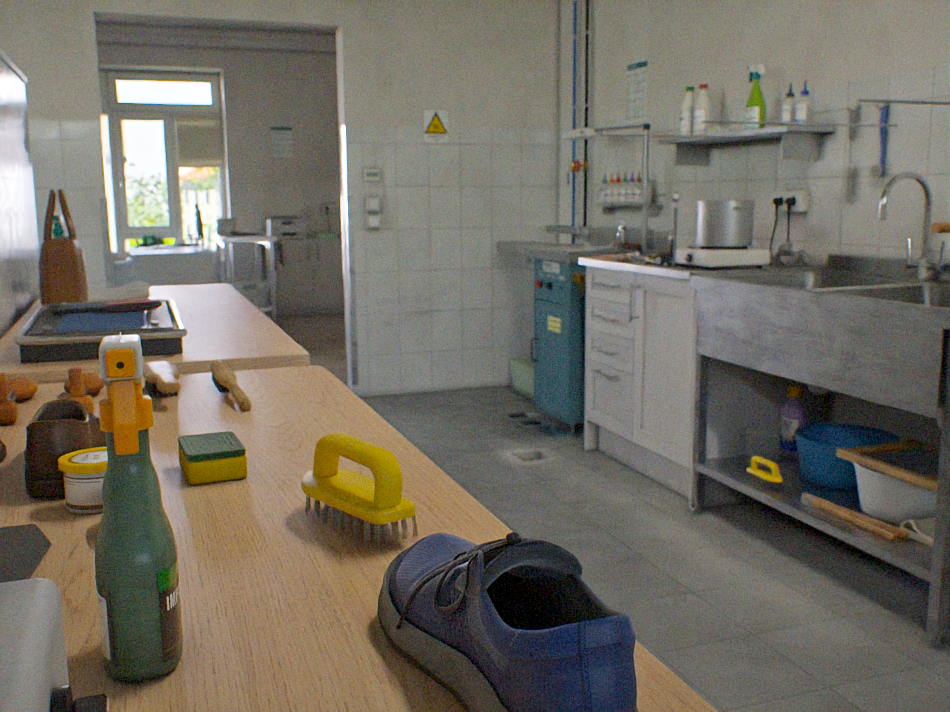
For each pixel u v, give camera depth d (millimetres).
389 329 5667
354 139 5420
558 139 5849
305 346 7619
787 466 3456
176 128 9485
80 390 1346
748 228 3545
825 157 3617
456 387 5873
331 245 9514
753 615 2689
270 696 595
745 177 4096
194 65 9186
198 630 687
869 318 2610
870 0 3349
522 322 5958
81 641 671
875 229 3398
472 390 5836
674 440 3701
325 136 9720
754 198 4047
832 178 3589
